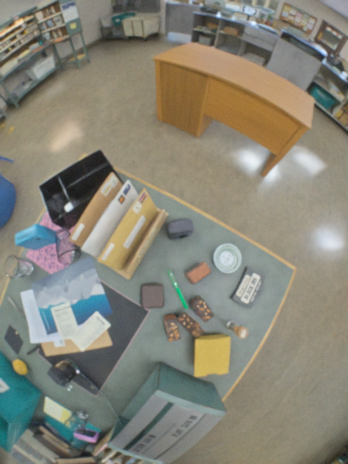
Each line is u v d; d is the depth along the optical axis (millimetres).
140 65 2034
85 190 625
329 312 1300
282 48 1360
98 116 1732
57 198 640
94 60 2148
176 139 1652
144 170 1565
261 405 1095
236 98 1024
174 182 1543
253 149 1659
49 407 430
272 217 1497
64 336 524
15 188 1523
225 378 510
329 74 1425
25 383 426
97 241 483
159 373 438
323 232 1482
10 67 1134
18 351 494
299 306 1322
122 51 2219
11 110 1887
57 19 913
